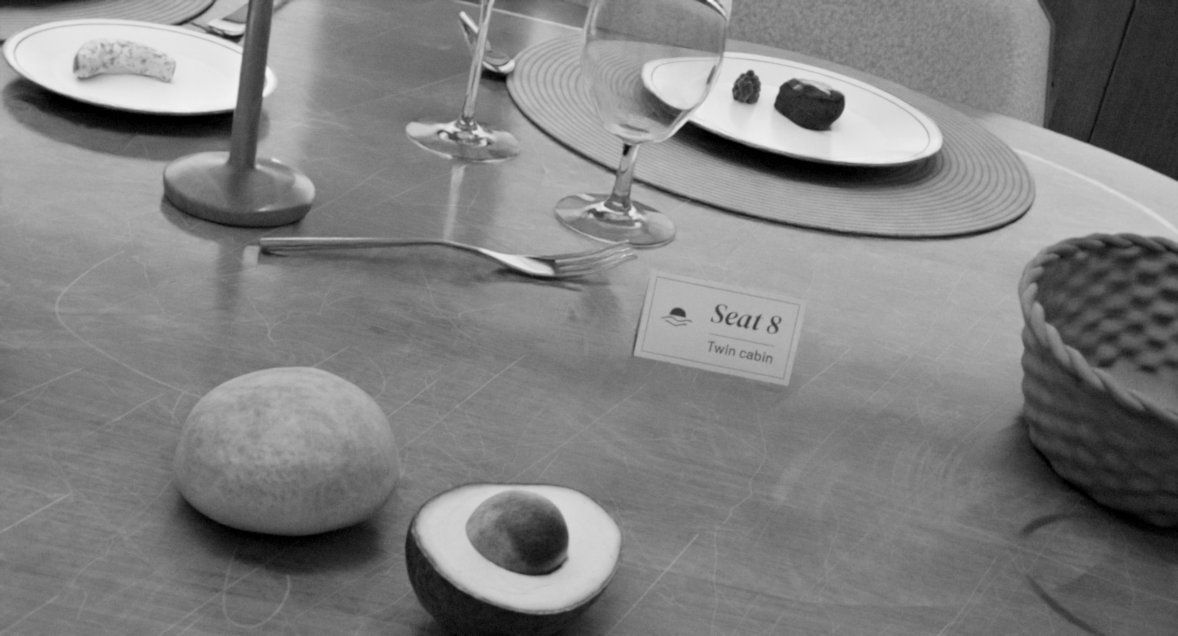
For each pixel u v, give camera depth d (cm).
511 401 87.7
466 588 66.2
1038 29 158.1
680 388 92.2
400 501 77.9
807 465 87.5
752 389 93.6
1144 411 83.4
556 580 69.1
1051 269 97.9
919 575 80.4
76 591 68.2
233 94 115.1
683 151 122.8
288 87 120.4
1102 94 296.0
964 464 90.6
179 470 73.0
